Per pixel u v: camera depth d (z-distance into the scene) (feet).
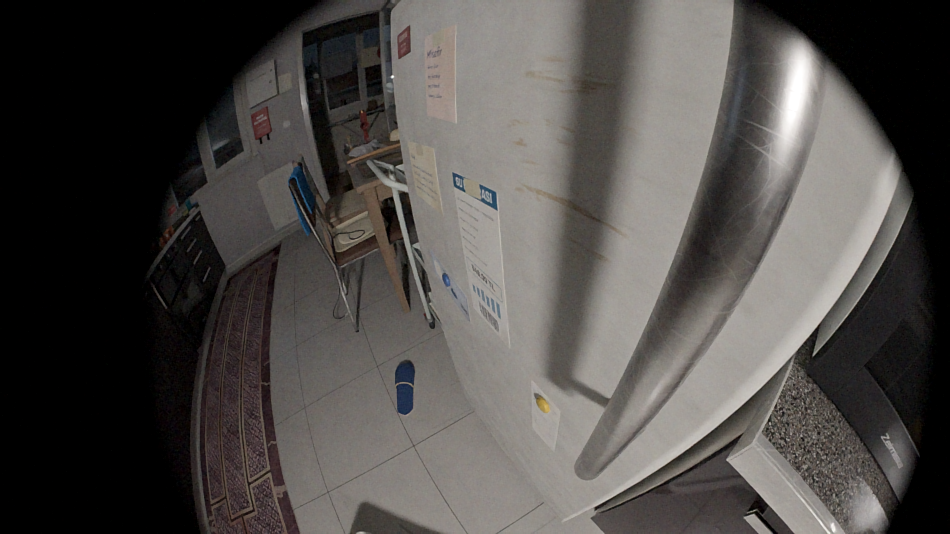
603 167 0.444
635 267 0.504
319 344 4.246
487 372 1.859
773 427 0.584
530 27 0.343
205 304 3.911
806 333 0.283
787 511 0.484
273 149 4.814
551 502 2.429
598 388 0.809
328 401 3.583
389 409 3.629
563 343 0.858
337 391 3.711
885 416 0.374
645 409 0.346
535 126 0.511
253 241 6.075
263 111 3.615
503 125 0.586
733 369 0.411
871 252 0.460
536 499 3.018
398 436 3.393
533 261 0.783
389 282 5.314
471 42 0.477
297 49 2.943
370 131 10.529
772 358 0.341
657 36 0.218
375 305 4.895
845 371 0.511
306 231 3.009
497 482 3.131
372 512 2.686
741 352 0.386
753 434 0.601
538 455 1.831
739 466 0.616
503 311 1.129
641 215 0.436
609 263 0.554
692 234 0.192
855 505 0.364
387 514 2.707
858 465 0.448
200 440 2.447
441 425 3.555
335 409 3.518
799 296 0.269
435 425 3.548
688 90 0.249
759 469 0.554
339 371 3.940
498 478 3.164
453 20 0.457
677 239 0.402
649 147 0.353
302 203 2.633
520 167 0.624
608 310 0.624
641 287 0.514
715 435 1.120
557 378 1.007
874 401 0.417
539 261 0.759
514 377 1.418
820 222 0.204
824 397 0.632
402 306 4.619
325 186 7.087
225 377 3.463
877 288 0.356
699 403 0.508
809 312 0.264
